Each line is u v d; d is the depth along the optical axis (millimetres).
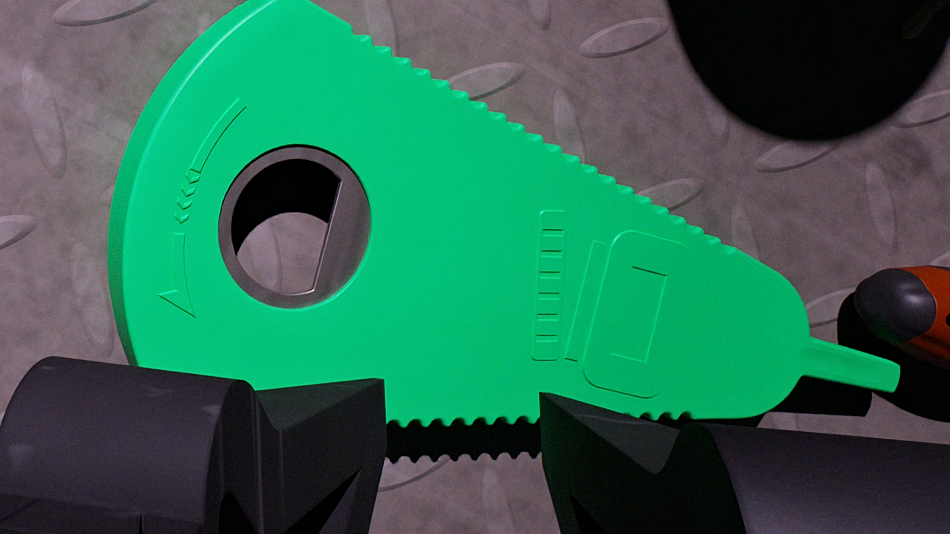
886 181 277
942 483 64
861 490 64
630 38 260
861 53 274
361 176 228
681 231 246
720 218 267
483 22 251
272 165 241
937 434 282
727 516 67
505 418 238
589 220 240
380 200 229
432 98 231
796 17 270
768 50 268
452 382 234
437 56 249
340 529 118
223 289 222
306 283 244
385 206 229
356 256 229
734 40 266
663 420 265
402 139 230
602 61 258
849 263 275
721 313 248
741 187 268
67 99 230
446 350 234
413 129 230
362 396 129
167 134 219
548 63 255
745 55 267
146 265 218
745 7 267
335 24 226
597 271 241
